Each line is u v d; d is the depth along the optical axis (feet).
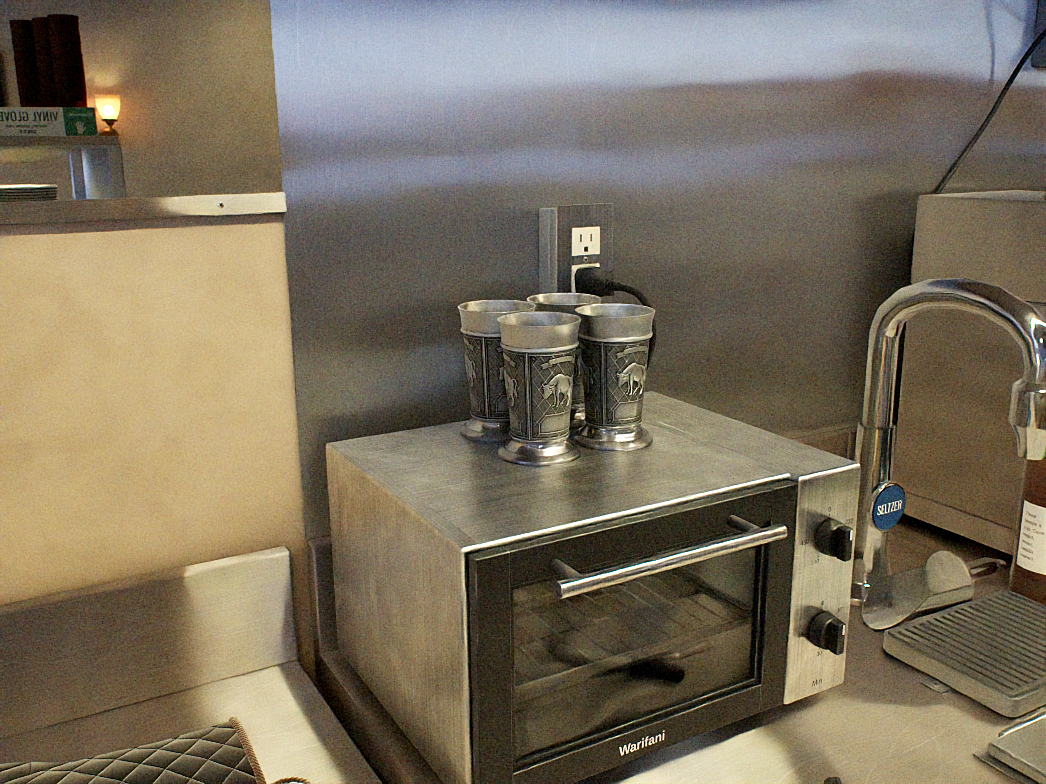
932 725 2.915
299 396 3.183
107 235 2.811
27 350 2.771
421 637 2.578
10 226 2.686
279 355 3.135
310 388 3.196
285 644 3.273
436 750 2.591
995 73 4.505
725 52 3.730
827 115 4.052
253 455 3.162
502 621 2.328
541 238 3.474
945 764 2.734
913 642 3.235
